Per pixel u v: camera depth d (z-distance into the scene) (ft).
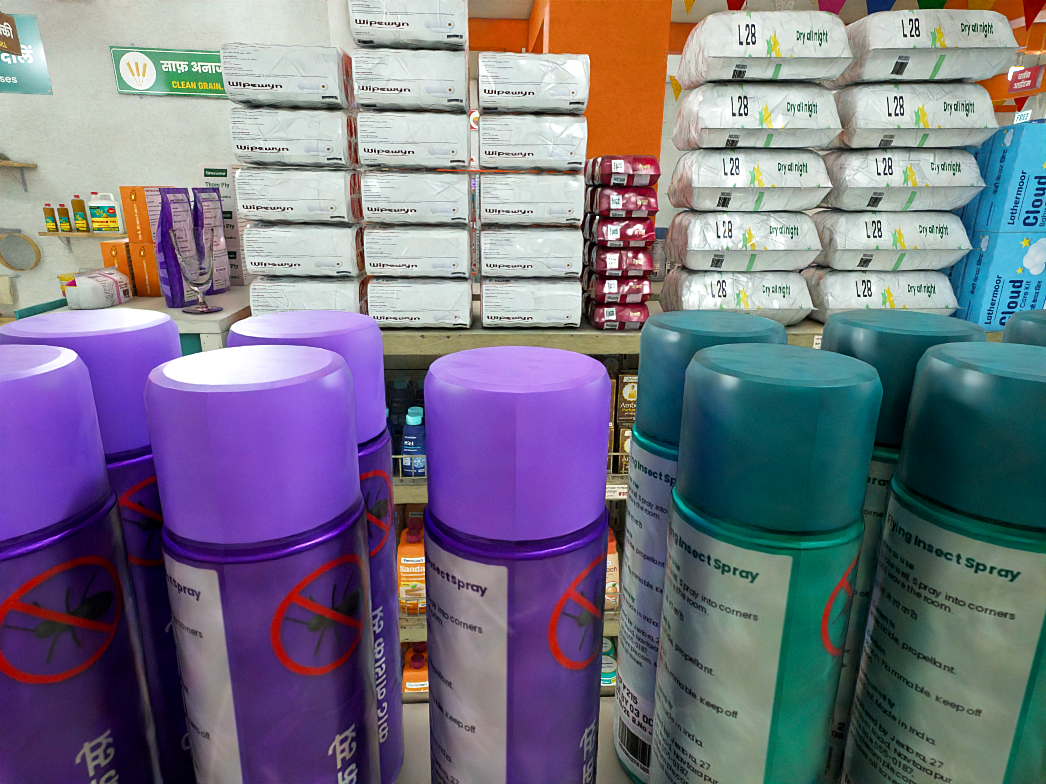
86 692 0.743
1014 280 4.561
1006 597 0.731
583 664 0.735
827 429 0.658
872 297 4.639
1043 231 4.481
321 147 4.083
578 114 4.341
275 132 4.049
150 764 0.851
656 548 0.975
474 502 0.660
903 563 0.805
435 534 0.705
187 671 0.718
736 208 4.455
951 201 4.501
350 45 18.588
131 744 0.809
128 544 0.898
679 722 0.816
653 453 0.945
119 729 0.789
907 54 4.183
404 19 3.904
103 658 0.756
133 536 0.899
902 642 0.818
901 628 0.816
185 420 0.619
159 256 4.515
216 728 0.717
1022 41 22.218
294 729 0.723
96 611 0.740
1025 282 4.569
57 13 15.692
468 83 4.158
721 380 0.691
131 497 0.886
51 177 16.681
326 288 4.359
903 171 4.418
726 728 0.770
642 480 0.975
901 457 0.825
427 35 3.964
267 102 4.091
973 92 4.355
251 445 0.628
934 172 4.428
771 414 0.661
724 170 4.355
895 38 4.171
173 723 0.997
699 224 4.487
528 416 0.624
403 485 4.682
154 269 5.006
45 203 16.357
